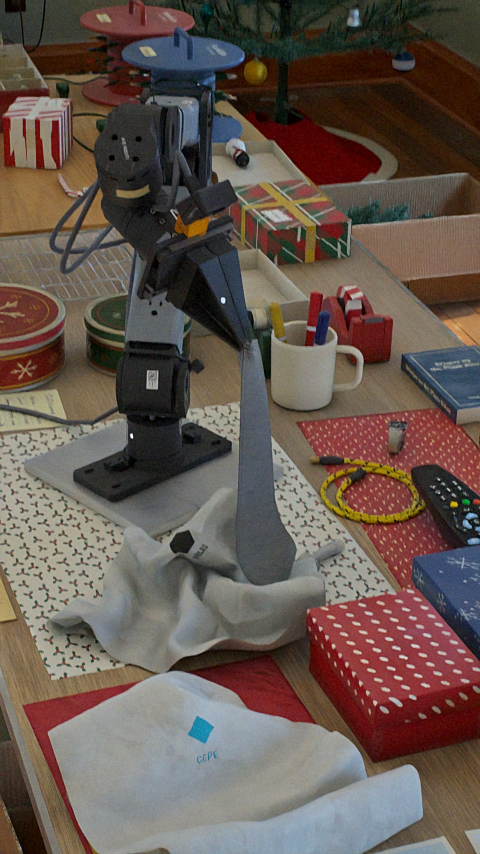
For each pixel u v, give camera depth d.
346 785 1.430
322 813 1.343
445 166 5.253
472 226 4.199
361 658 1.512
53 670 1.600
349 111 5.749
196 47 3.140
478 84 5.501
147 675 1.597
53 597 1.711
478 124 5.537
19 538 1.812
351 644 1.532
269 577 1.681
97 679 1.589
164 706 1.438
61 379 2.162
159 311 1.865
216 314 1.620
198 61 3.054
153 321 1.861
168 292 1.629
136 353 1.862
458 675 1.493
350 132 5.539
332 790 1.419
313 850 1.339
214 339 2.284
